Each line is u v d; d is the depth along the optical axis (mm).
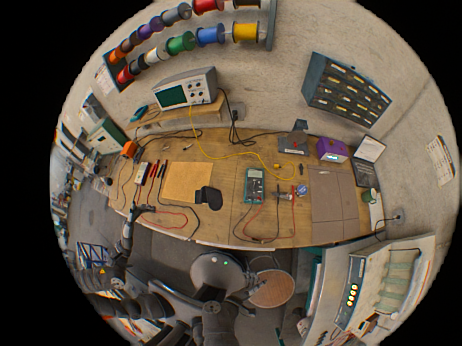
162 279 943
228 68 387
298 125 543
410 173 321
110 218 1122
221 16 118
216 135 729
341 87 331
